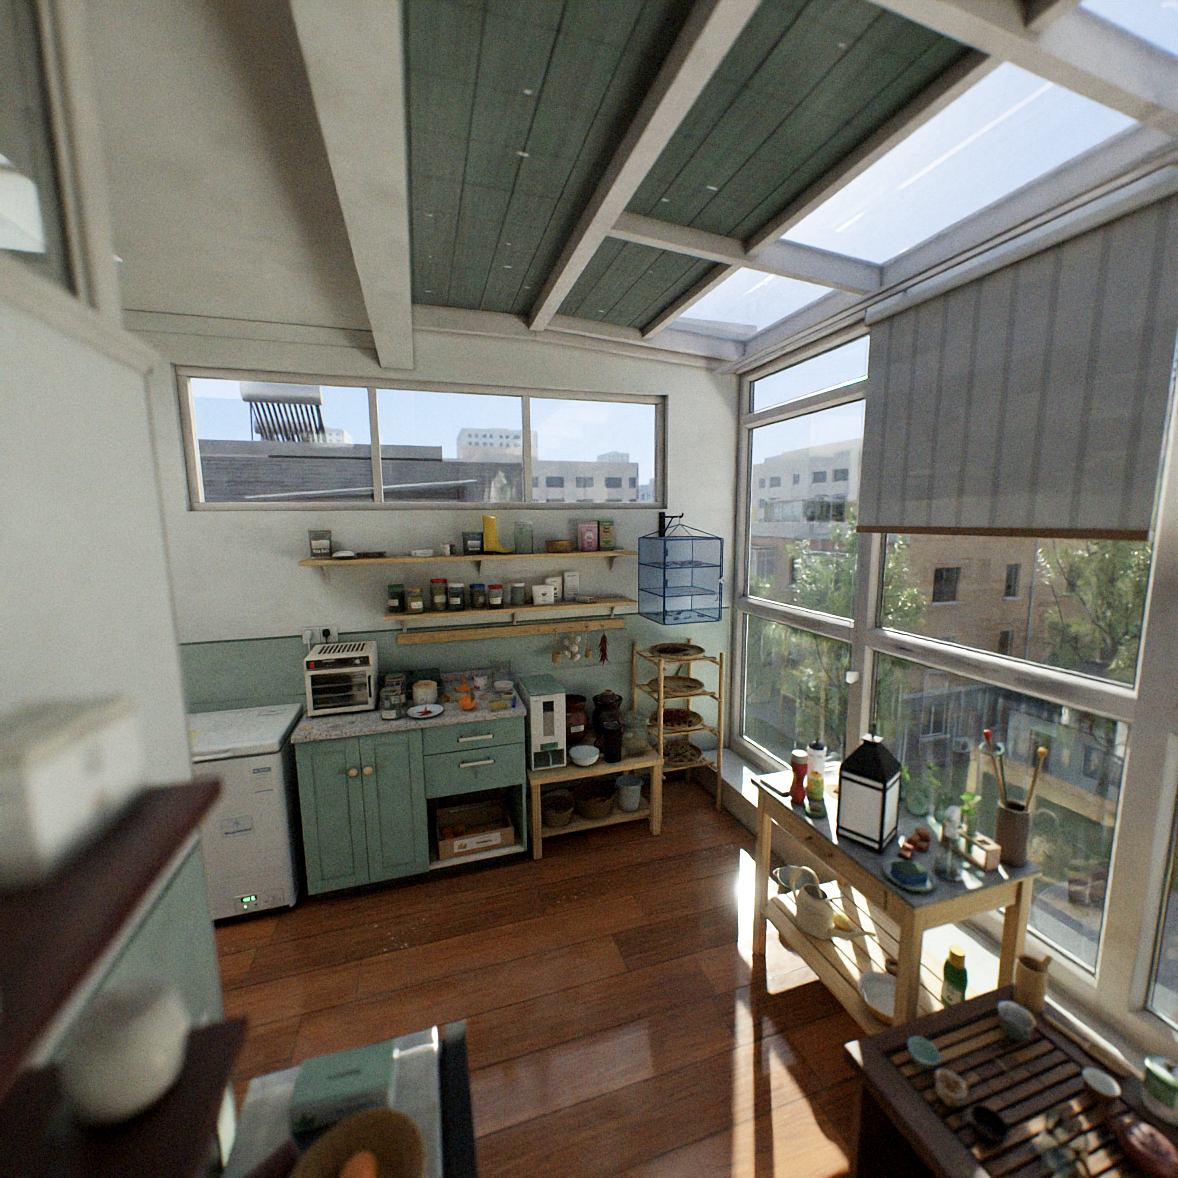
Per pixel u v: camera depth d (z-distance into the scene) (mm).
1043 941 1897
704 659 3181
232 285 2171
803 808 1913
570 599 3214
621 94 1413
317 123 1289
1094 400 1593
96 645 744
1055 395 1689
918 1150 1144
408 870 2592
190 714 2667
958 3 1079
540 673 3284
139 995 542
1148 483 1483
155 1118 525
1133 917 1625
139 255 1919
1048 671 1830
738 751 3669
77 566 712
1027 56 1174
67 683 680
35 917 384
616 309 2812
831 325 2597
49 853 424
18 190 1852
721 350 3235
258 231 1767
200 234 1782
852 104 1414
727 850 2902
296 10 833
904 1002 1510
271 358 2648
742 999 2007
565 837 3034
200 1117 525
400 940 2304
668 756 3363
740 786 3228
